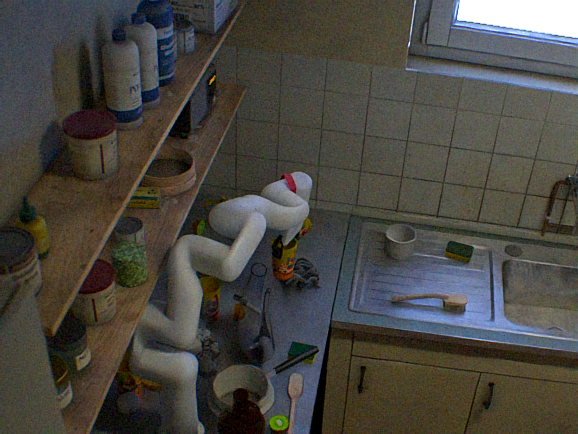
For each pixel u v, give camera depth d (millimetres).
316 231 2964
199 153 2386
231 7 2405
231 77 2760
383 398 2865
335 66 2715
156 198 2137
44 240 1427
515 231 3074
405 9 2578
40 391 1051
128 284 1892
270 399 2233
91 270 1760
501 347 2639
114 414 2196
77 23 1719
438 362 2738
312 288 2716
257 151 2938
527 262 2985
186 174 2200
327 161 2949
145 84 1863
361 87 2758
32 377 1019
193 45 2177
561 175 2928
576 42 2729
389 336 2676
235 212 1985
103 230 1537
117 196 1627
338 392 2859
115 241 2022
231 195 3065
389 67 2707
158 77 1894
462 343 2638
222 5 2304
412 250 2910
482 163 2917
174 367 1965
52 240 1494
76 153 1617
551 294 3063
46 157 1666
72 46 1713
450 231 3068
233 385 2299
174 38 2065
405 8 2576
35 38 1525
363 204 3057
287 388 2358
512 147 2869
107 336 1765
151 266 1966
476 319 2704
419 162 2930
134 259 1856
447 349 2698
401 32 2627
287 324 2566
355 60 2698
